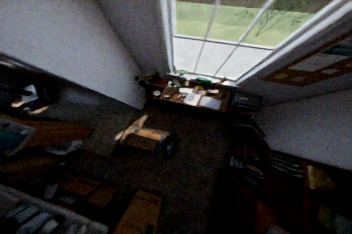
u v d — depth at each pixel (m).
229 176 1.420
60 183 1.537
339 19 0.481
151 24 0.752
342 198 0.720
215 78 1.349
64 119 2.144
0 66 1.959
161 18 0.680
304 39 0.600
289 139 1.207
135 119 2.096
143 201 1.443
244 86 1.296
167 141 1.789
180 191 1.626
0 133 1.090
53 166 1.778
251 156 1.407
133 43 1.002
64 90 2.413
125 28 0.845
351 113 0.844
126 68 1.228
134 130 2.008
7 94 2.160
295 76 0.907
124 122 2.073
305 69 0.808
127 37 0.941
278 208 0.847
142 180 1.697
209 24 0.701
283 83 1.037
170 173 1.725
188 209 1.540
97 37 0.782
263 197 1.063
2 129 1.184
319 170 0.761
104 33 0.820
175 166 1.755
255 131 1.095
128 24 0.800
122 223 1.095
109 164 1.803
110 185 1.690
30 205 1.046
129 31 0.866
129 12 0.702
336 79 0.841
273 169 1.072
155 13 0.667
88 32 0.714
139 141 1.530
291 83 1.012
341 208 0.702
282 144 1.259
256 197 1.029
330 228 0.630
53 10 0.529
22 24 0.461
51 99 2.227
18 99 2.236
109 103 2.244
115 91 1.204
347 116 0.858
